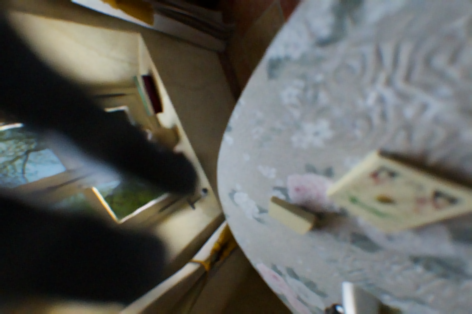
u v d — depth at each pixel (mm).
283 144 127
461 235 65
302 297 236
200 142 625
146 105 584
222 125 738
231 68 838
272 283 316
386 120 70
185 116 583
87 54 441
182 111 574
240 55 770
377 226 87
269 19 581
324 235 137
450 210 59
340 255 132
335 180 105
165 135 583
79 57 436
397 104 64
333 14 66
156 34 520
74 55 422
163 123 724
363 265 117
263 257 281
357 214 94
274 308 561
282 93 106
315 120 97
